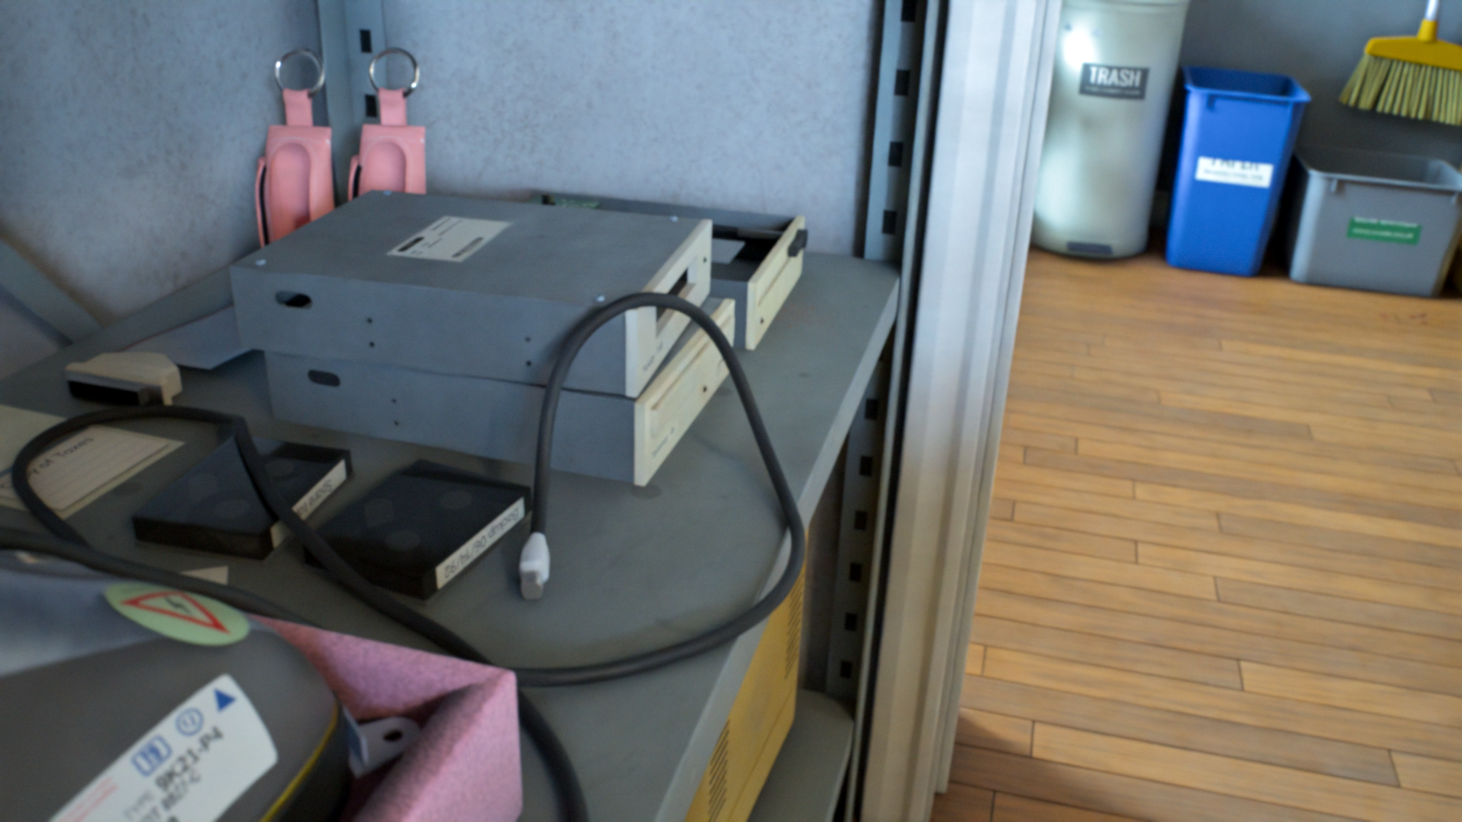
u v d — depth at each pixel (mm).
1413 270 2549
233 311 745
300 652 314
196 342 684
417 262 581
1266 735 1251
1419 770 1205
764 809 928
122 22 734
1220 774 1195
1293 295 2550
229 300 767
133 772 249
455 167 973
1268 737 1248
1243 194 2570
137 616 277
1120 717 1272
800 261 841
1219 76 2785
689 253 619
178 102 795
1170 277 2627
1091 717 1271
